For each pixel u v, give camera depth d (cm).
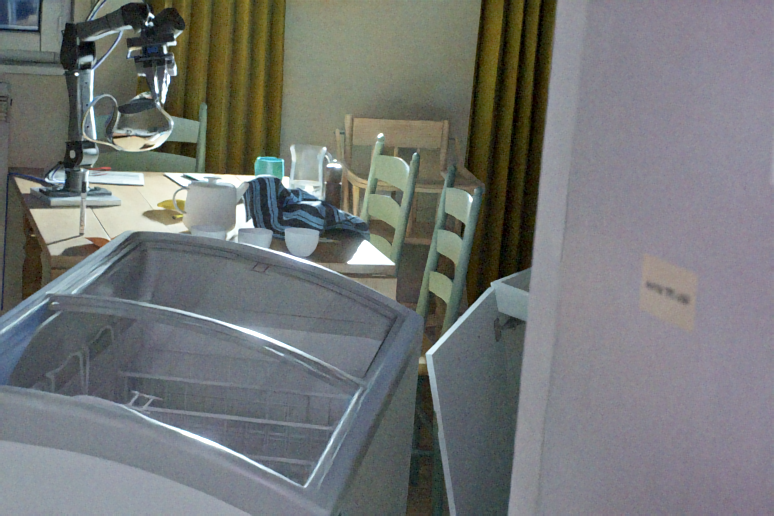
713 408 168.5
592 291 195.7
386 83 713.7
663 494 178.0
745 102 164.2
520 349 499.8
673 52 178.5
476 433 481.6
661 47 181.1
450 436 467.7
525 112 705.4
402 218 590.4
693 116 174.0
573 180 201.5
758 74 162.0
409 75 715.1
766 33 160.8
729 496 165.1
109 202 565.8
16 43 685.1
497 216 710.6
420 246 729.2
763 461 159.3
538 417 215.5
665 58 180.2
